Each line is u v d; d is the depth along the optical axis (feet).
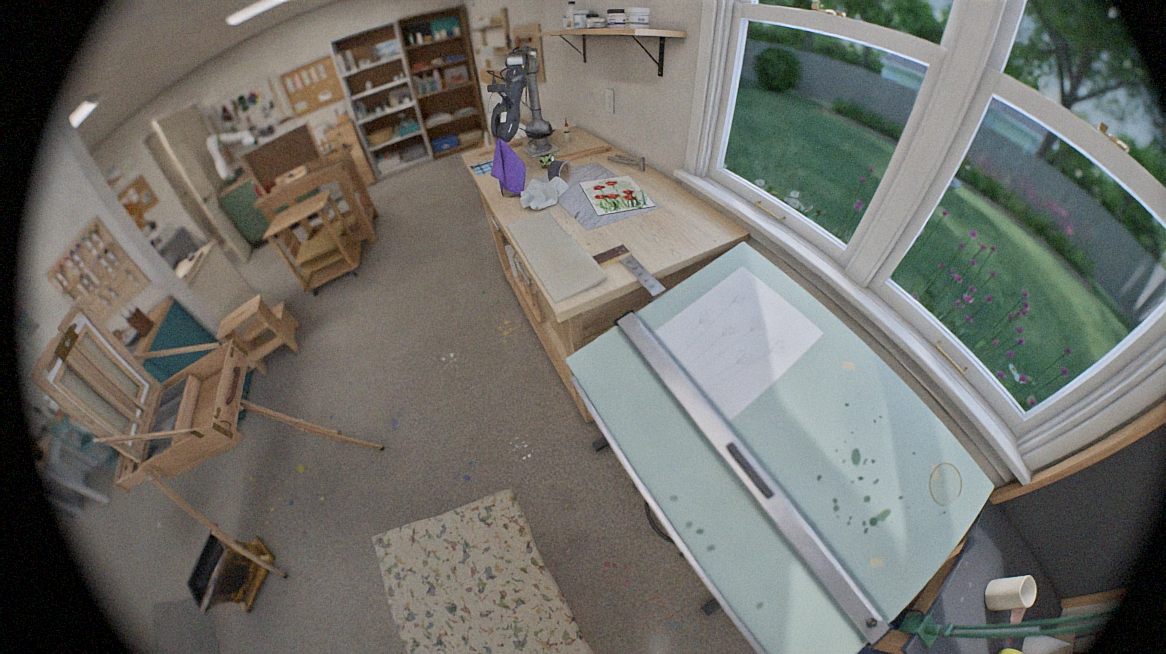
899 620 1.714
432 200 9.682
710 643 2.593
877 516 1.375
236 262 8.273
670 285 3.234
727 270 2.678
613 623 2.853
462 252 7.644
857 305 2.191
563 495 4.021
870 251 2.070
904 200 1.659
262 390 4.758
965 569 0.995
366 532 3.365
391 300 6.561
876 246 2.006
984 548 1.033
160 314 2.618
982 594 0.816
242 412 4.249
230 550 1.958
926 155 1.380
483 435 4.590
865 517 1.401
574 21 3.499
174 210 6.225
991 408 1.394
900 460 1.503
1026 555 0.825
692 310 2.546
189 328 3.341
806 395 1.951
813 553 1.374
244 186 7.026
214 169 6.410
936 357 1.751
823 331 2.159
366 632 2.358
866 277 2.187
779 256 2.893
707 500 1.763
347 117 8.939
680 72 2.896
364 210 8.631
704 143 3.151
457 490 3.984
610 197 3.527
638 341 2.480
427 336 5.876
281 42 5.918
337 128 8.831
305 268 6.383
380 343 5.740
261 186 5.172
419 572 3.113
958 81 0.962
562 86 5.279
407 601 2.801
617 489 4.081
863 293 2.211
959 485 1.239
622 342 2.542
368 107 9.804
